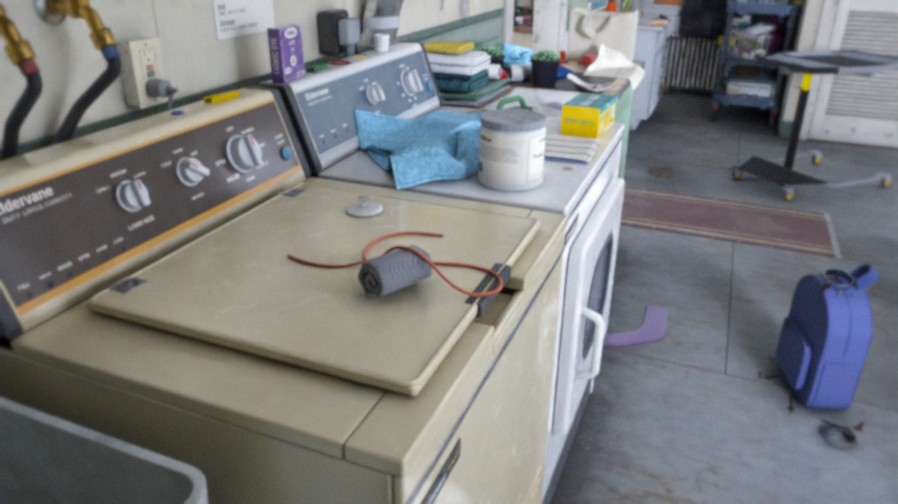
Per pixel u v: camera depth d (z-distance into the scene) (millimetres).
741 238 3371
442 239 1067
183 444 772
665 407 2164
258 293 904
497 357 909
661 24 4943
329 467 687
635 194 3942
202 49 1356
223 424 728
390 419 700
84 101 1045
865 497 1811
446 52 2013
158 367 782
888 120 4791
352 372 744
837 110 4900
